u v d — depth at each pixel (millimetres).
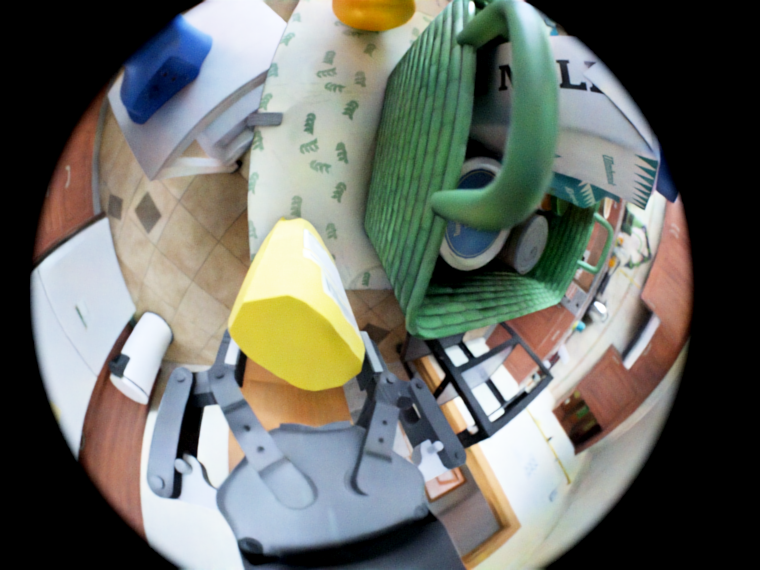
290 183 165
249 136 432
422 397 92
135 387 432
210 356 1176
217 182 625
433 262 79
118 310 506
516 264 162
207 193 633
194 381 55
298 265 83
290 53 74
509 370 1736
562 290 207
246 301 63
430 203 69
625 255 572
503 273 226
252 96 293
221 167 443
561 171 63
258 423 50
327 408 1185
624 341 557
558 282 214
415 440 83
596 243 392
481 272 208
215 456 673
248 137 433
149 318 757
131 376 437
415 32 68
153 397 743
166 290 785
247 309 65
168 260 708
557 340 1197
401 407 102
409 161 93
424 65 54
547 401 1332
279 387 1183
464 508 1527
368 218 185
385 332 1536
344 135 150
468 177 111
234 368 73
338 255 227
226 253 833
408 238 99
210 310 974
